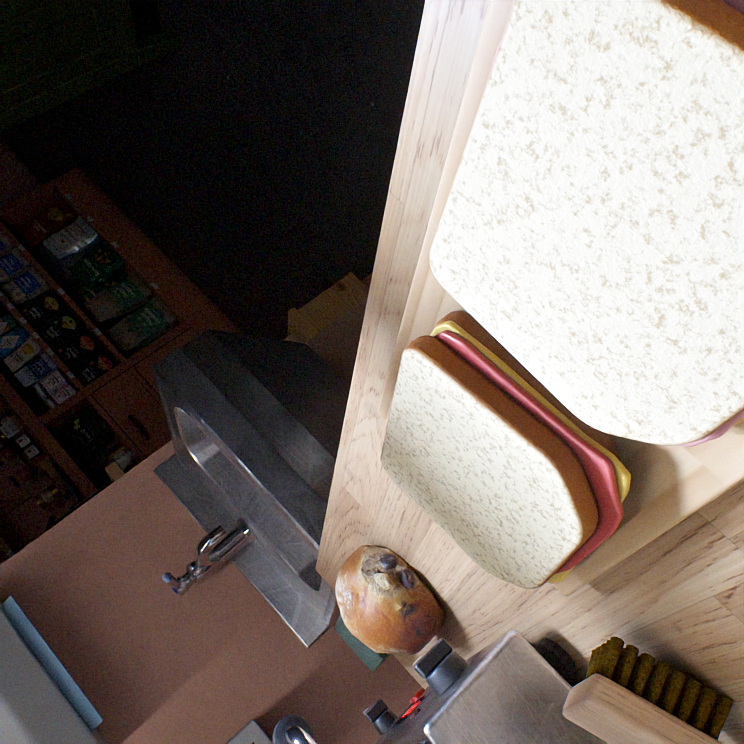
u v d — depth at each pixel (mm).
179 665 1160
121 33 2083
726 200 162
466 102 246
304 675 1172
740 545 300
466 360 302
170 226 3270
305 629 1191
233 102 2236
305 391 1114
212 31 2092
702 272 177
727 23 145
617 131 172
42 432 3056
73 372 3258
